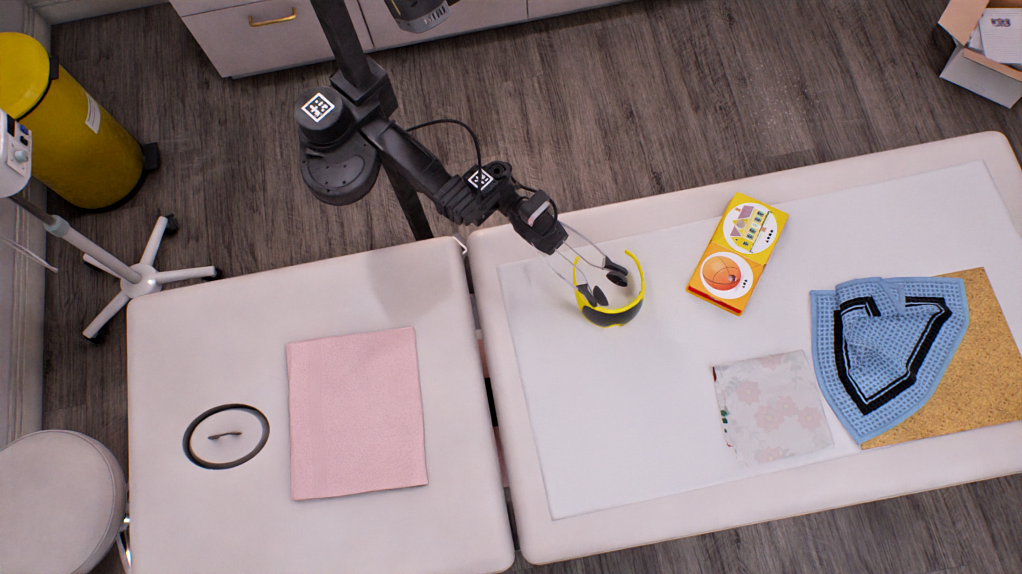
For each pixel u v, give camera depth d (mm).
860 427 1395
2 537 1678
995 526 1995
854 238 1522
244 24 2288
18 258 2318
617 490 1394
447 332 1515
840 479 1375
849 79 2455
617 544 1374
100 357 2316
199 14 2219
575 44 2568
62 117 2104
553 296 1524
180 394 1510
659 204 1574
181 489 1449
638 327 1492
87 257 2320
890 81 2442
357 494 1424
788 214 1497
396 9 1082
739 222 1541
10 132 1556
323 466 1435
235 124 2556
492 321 1517
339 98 1277
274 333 1539
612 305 1510
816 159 2371
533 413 1451
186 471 1460
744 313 1487
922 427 1391
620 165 2410
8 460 1735
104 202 2432
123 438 2229
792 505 1370
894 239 1515
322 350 1509
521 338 1500
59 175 2248
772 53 2506
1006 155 1558
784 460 1392
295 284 1571
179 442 1479
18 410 2176
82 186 2325
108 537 1699
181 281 2381
